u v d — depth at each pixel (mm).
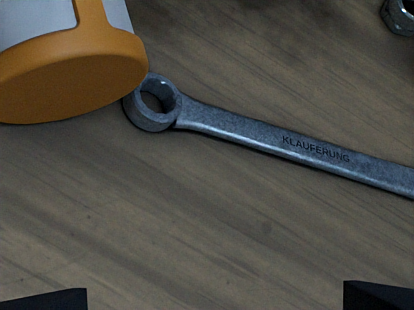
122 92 404
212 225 429
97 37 365
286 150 456
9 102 382
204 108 444
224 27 480
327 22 513
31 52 360
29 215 392
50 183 402
